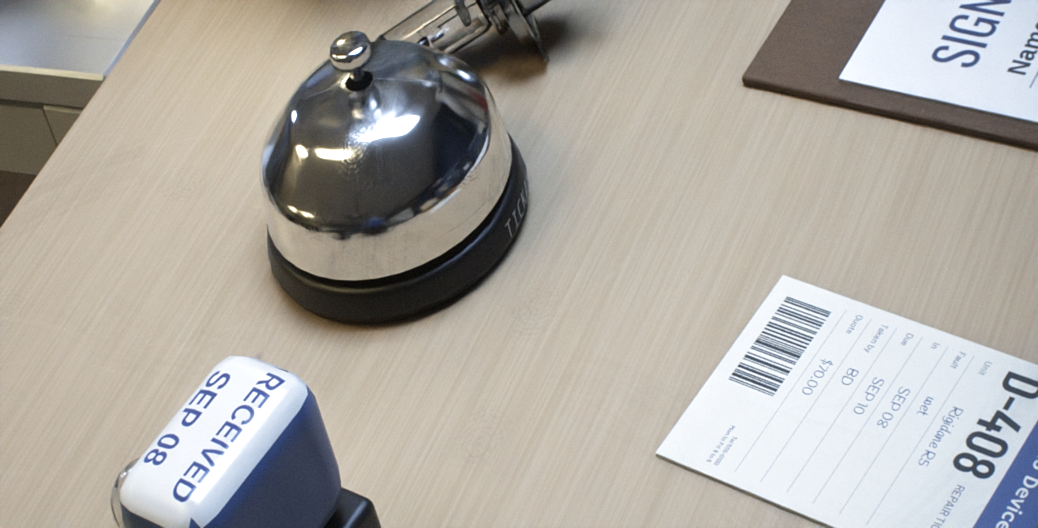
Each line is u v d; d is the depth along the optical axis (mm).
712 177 748
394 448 703
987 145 724
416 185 724
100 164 837
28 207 832
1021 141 718
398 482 694
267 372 605
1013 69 738
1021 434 641
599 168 765
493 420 701
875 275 699
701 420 677
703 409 679
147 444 733
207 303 771
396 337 736
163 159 830
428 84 737
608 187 758
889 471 645
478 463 690
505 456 689
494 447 693
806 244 716
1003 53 745
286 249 747
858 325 686
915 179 723
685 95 779
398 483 693
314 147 732
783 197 733
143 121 848
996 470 635
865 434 656
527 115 793
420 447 701
